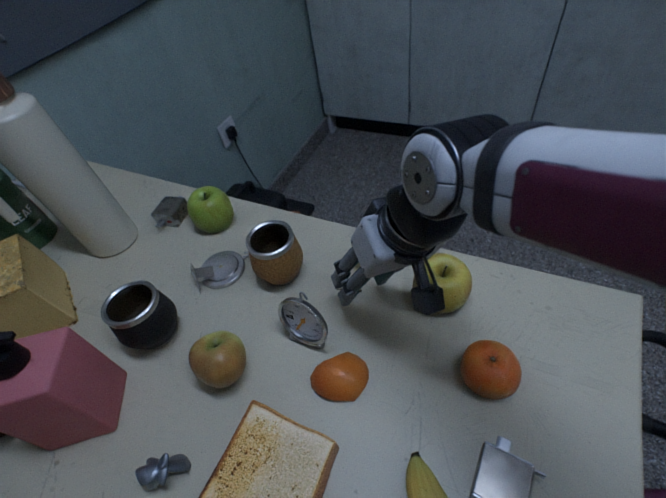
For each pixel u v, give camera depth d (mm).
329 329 552
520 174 231
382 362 509
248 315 588
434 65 1672
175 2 1204
